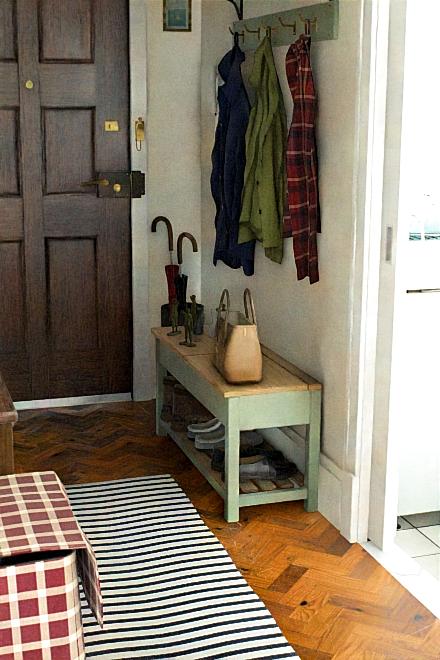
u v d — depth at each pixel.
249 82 3.969
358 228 3.083
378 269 3.081
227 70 3.980
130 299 4.711
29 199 4.459
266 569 3.087
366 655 2.607
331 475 3.397
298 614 2.816
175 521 3.406
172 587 2.947
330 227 3.320
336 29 3.155
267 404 3.385
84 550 1.712
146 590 2.932
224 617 2.774
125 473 3.873
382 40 2.923
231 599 2.874
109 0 4.379
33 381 4.644
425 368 3.251
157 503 3.557
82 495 3.623
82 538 1.622
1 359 4.576
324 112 3.306
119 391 4.785
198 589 2.933
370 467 3.226
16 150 4.402
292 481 3.749
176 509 3.506
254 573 3.061
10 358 4.588
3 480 1.857
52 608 1.598
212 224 4.551
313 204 3.363
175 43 4.505
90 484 3.728
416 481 3.335
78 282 4.611
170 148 4.603
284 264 3.737
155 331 4.165
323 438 3.489
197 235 4.733
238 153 3.944
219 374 3.518
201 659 2.567
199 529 3.344
